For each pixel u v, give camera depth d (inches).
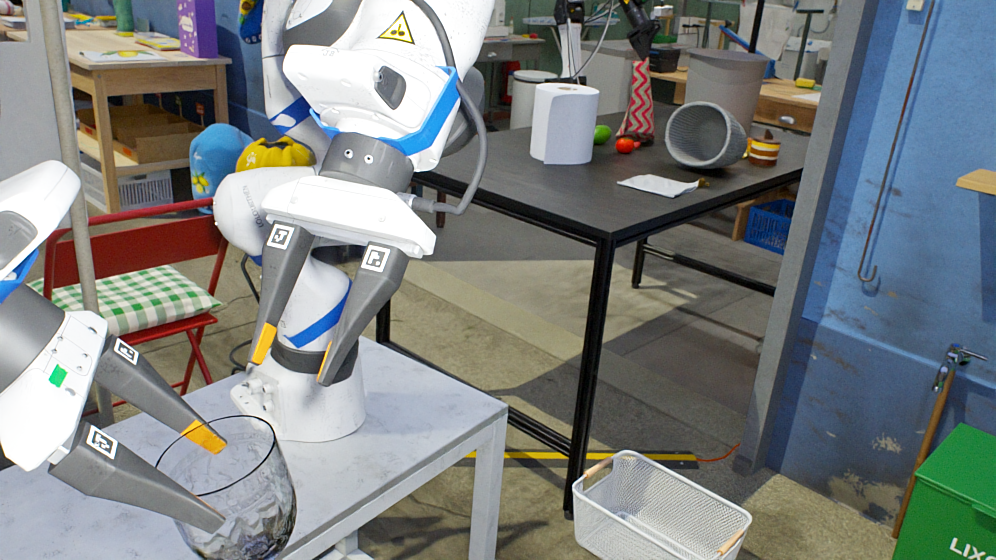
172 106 187.61
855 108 77.98
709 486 90.09
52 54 55.11
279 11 39.19
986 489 64.48
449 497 84.89
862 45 74.74
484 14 22.54
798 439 90.46
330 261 143.17
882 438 83.42
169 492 16.71
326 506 40.17
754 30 115.84
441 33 20.65
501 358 114.34
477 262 148.08
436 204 20.73
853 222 80.68
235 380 50.61
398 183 21.19
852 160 79.34
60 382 15.73
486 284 138.82
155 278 80.37
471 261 148.32
